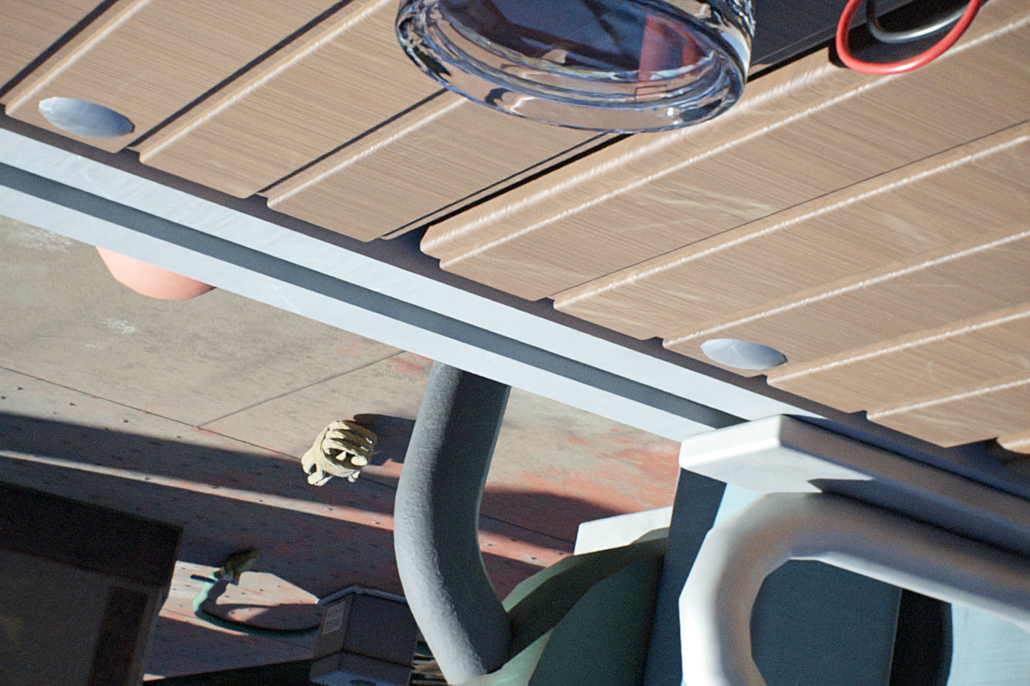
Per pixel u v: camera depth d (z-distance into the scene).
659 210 0.425
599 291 0.475
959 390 0.497
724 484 0.946
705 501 0.955
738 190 0.409
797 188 0.403
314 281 0.507
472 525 0.953
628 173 0.416
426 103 0.403
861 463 0.532
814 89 0.368
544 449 3.017
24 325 2.914
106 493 3.788
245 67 0.403
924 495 0.540
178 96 0.416
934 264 0.425
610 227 0.438
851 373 0.493
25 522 3.831
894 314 0.454
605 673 0.950
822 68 0.364
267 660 5.168
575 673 0.944
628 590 0.962
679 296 0.467
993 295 0.434
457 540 0.945
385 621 4.144
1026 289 0.428
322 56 0.387
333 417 3.060
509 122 0.399
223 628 4.860
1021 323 0.445
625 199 0.423
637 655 0.959
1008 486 0.548
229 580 4.060
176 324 2.783
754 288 0.455
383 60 0.384
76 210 0.484
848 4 0.309
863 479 0.536
